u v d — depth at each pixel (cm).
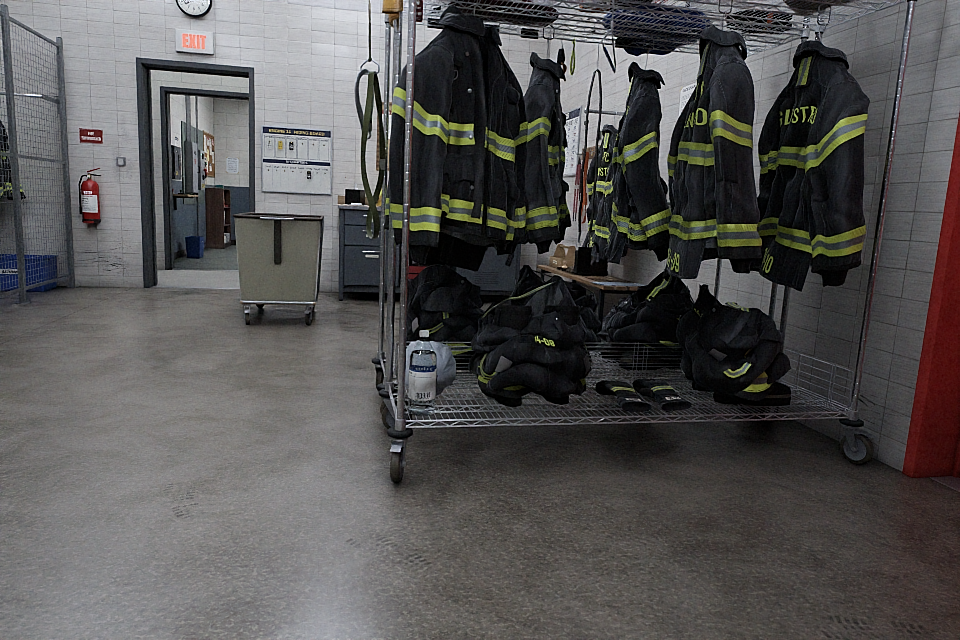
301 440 266.1
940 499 238.7
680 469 255.1
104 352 394.1
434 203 223.7
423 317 294.7
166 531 189.5
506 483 234.1
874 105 279.3
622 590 171.0
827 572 184.8
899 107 249.6
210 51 638.2
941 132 248.2
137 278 663.2
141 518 196.3
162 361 379.7
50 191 596.3
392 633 149.4
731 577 179.8
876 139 278.0
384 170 288.5
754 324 258.8
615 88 539.9
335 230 694.7
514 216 261.8
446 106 226.8
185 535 187.8
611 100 547.5
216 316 528.7
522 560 183.2
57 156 610.4
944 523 219.3
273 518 200.3
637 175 303.1
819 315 309.8
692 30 319.0
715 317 264.5
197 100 1069.6
